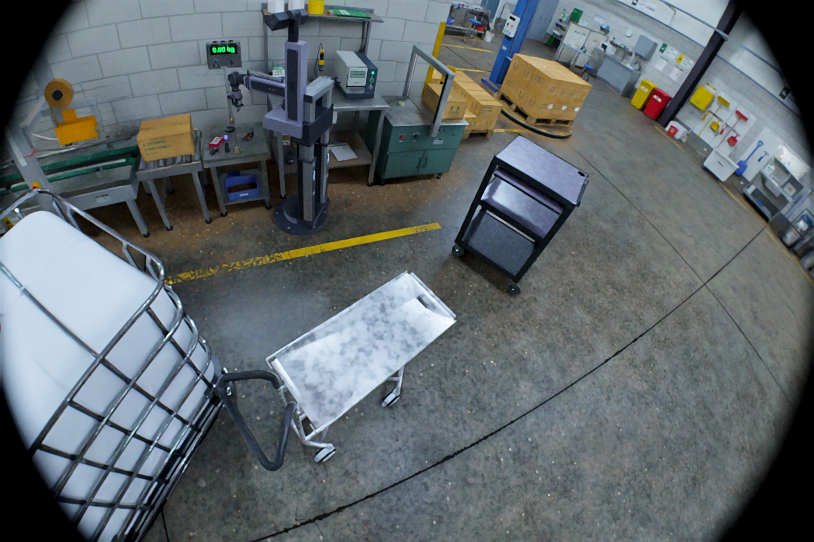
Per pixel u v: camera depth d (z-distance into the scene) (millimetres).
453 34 8749
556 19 10999
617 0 8677
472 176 3927
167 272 2259
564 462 2003
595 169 4967
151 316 978
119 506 997
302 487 1635
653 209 4654
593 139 5844
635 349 2767
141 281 1024
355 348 1295
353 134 3411
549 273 3147
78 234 1073
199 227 2587
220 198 2566
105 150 2085
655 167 5913
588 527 1733
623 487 1933
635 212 4413
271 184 3096
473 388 2238
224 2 2045
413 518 1647
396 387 1966
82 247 1019
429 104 3188
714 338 3119
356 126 3404
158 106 2388
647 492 1923
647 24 8138
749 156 6628
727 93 6758
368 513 1621
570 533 1699
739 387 2730
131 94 2194
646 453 2125
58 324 808
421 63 3210
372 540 1534
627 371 2590
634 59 8928
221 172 3060
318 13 2264
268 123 2022
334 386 1181
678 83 7936
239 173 2853
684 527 1758
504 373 2360
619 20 8897
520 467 1939
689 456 2149
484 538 1631
